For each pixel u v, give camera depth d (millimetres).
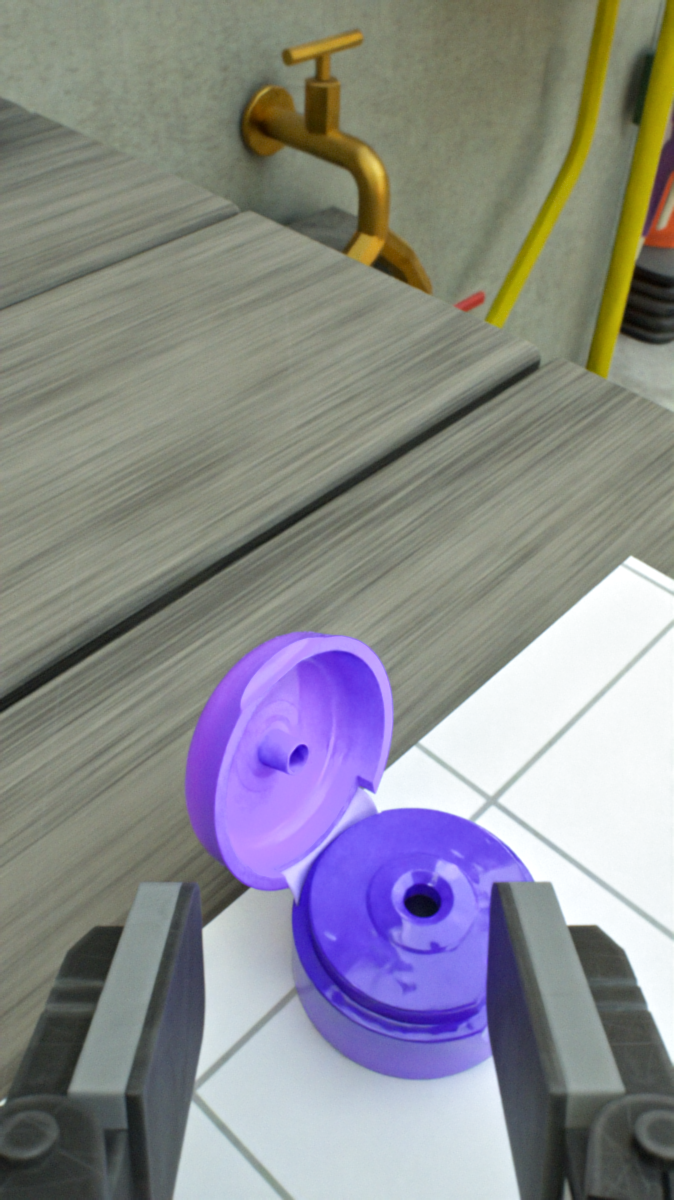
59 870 172
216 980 158
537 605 220
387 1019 141
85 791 183
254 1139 142
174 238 344
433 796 184
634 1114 85
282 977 159
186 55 639
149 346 290
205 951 162
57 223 344
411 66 794
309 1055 151
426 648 211
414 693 202
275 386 277
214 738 135
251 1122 144
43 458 252
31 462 250
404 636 213
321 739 162
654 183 1083
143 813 180
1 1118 85
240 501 242
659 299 1906
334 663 158
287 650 141
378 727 161
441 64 818
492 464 255
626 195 774
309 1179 139
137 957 108
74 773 186
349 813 162
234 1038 152
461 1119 145
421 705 200
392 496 245
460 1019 141
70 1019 104
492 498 246
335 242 743
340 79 746
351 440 261
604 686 204
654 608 220
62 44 575
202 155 690
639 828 180
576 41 936
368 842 156
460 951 144
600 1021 97
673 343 1961
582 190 1082
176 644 209
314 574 225
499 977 118
